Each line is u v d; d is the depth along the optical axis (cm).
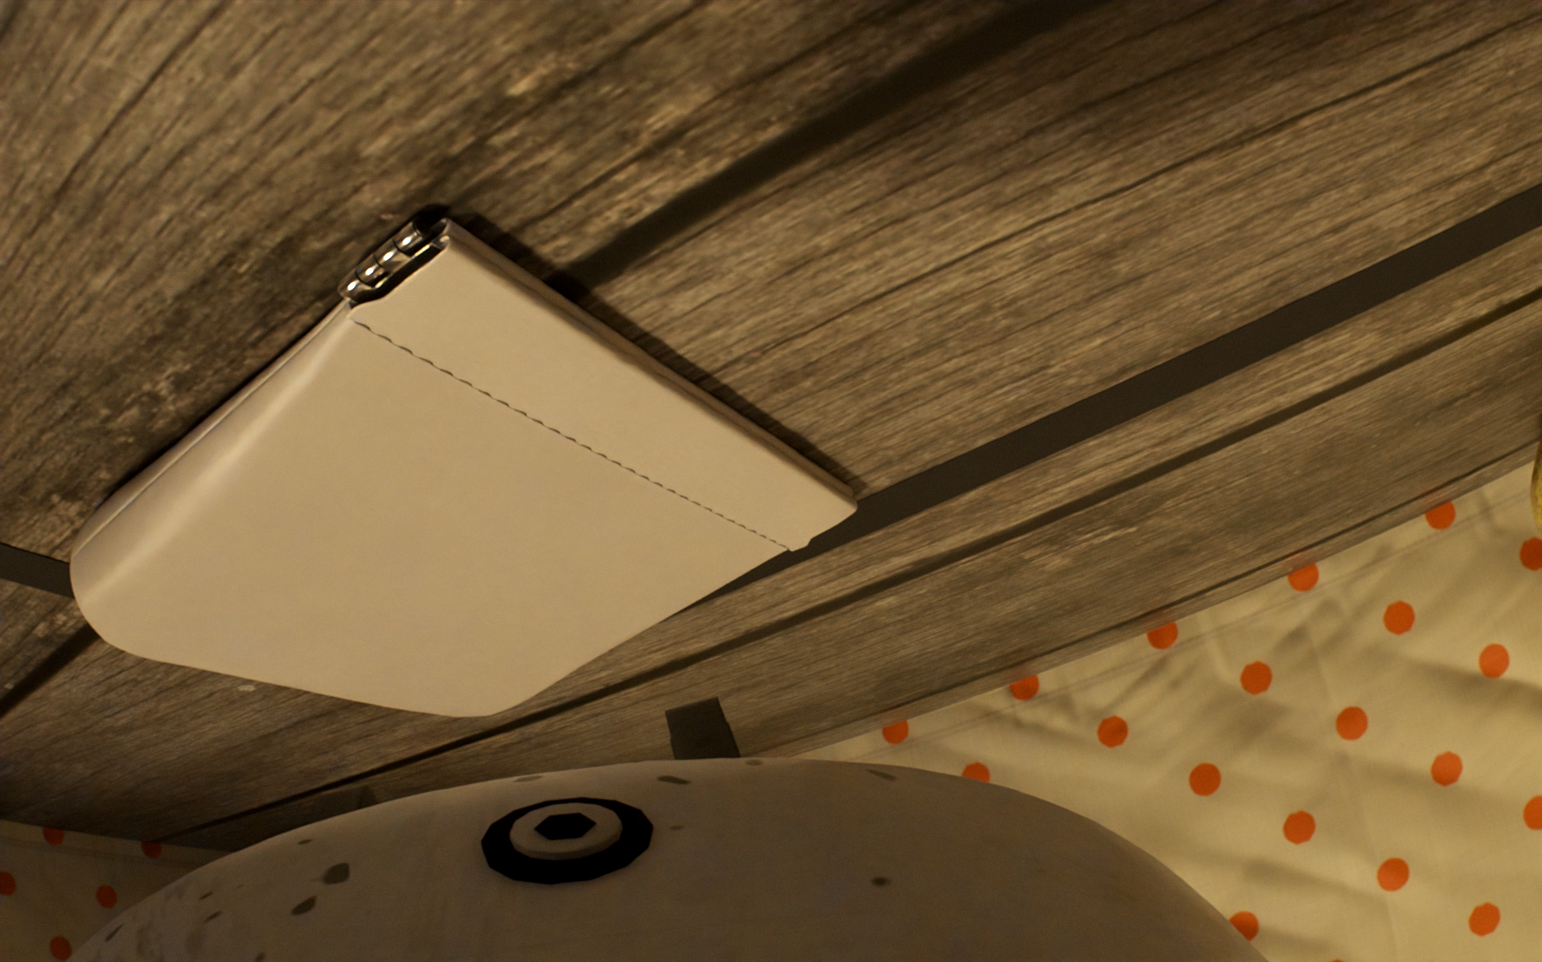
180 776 31.5
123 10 7.6
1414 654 30.9
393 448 13.7
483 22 9.1
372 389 12.7
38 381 11.8
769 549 20.3
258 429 12.5
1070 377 17.8
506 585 17.6
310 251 11.3
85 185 9.3
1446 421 24.2
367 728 29.0
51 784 30.9
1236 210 14.1
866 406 17.3
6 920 33.7
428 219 11.3
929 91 11.1
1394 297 17.4
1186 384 18.9
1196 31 10.7
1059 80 11.2
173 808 36.1
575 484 16.1
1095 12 10.3
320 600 16.0
